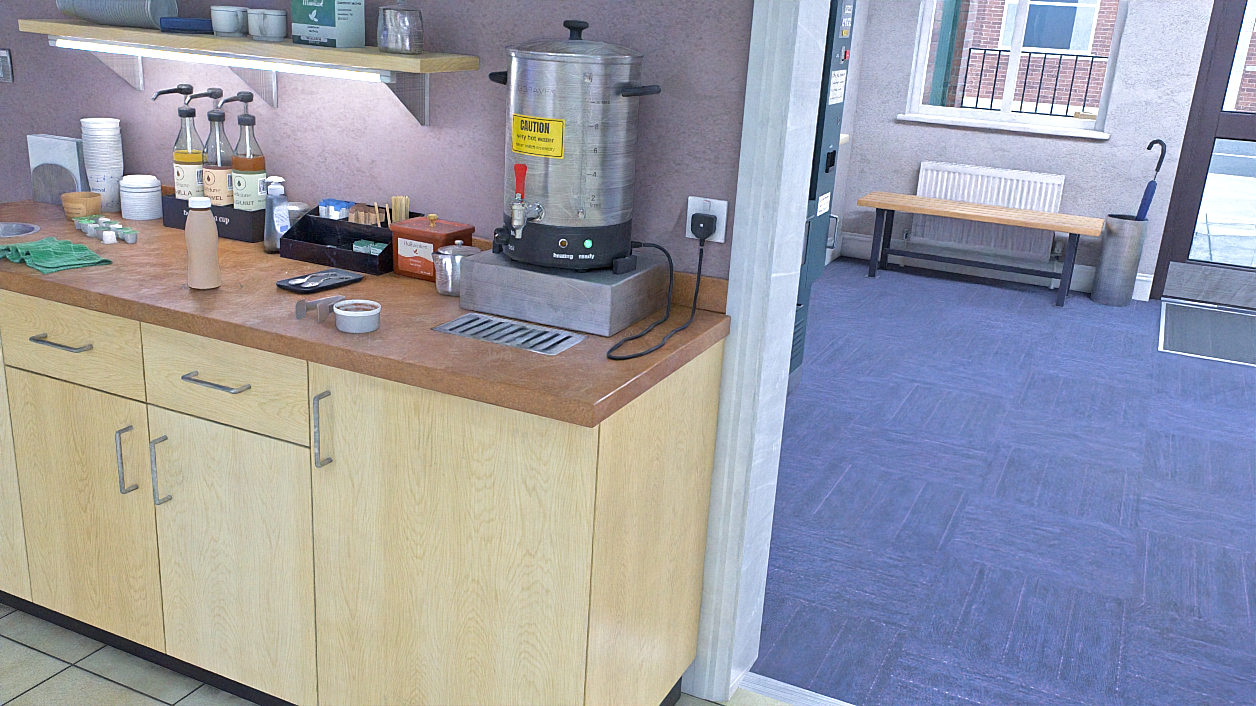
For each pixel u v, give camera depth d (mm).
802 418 4240
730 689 2502
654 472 2036
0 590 2714
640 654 2151
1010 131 6433
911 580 3087
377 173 2556
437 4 2373
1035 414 4431
